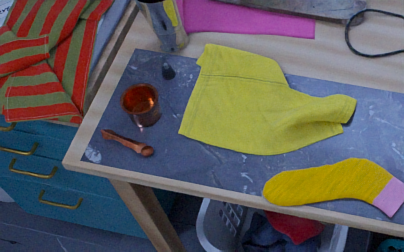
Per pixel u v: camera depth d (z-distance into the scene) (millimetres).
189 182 1006
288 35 1173
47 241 1807
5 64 1169
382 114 1072
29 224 1837
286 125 1030
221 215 1845
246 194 993
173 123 1069
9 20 1256
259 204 988
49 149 1336
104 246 1797
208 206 1568
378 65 1132
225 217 1841
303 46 1159
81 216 1685
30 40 1198
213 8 1215
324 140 1045
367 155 1028
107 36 1232
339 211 974
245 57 1121
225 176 1011
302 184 991
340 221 974
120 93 1105
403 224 960
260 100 1086
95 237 1812
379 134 1050
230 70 1110
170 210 1846
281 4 1200
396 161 1021
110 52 1225
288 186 990
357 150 1034
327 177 997
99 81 1201
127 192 1185
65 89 1157
